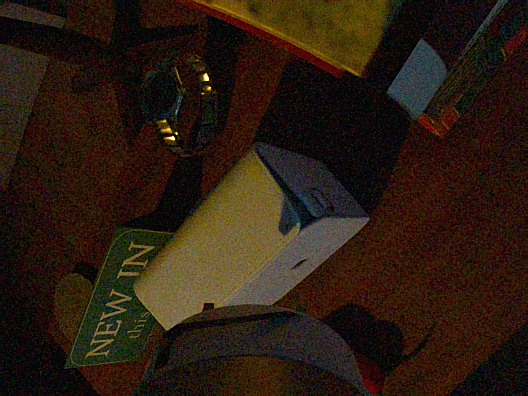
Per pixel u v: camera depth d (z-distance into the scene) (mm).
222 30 319
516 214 232
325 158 302
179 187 381
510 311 248
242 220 209
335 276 319
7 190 1771
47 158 1579
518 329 247
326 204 202
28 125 1608
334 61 99
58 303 499
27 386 1997
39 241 1707
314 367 96
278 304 352
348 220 239
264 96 315
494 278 250
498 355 258
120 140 1358
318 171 257
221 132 345
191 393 91
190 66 326
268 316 133
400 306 295
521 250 235
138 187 407
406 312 293
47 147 1567
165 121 298
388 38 89
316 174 247
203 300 233
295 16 101
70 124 1472
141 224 372
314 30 99
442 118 203
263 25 107
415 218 275
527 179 222
